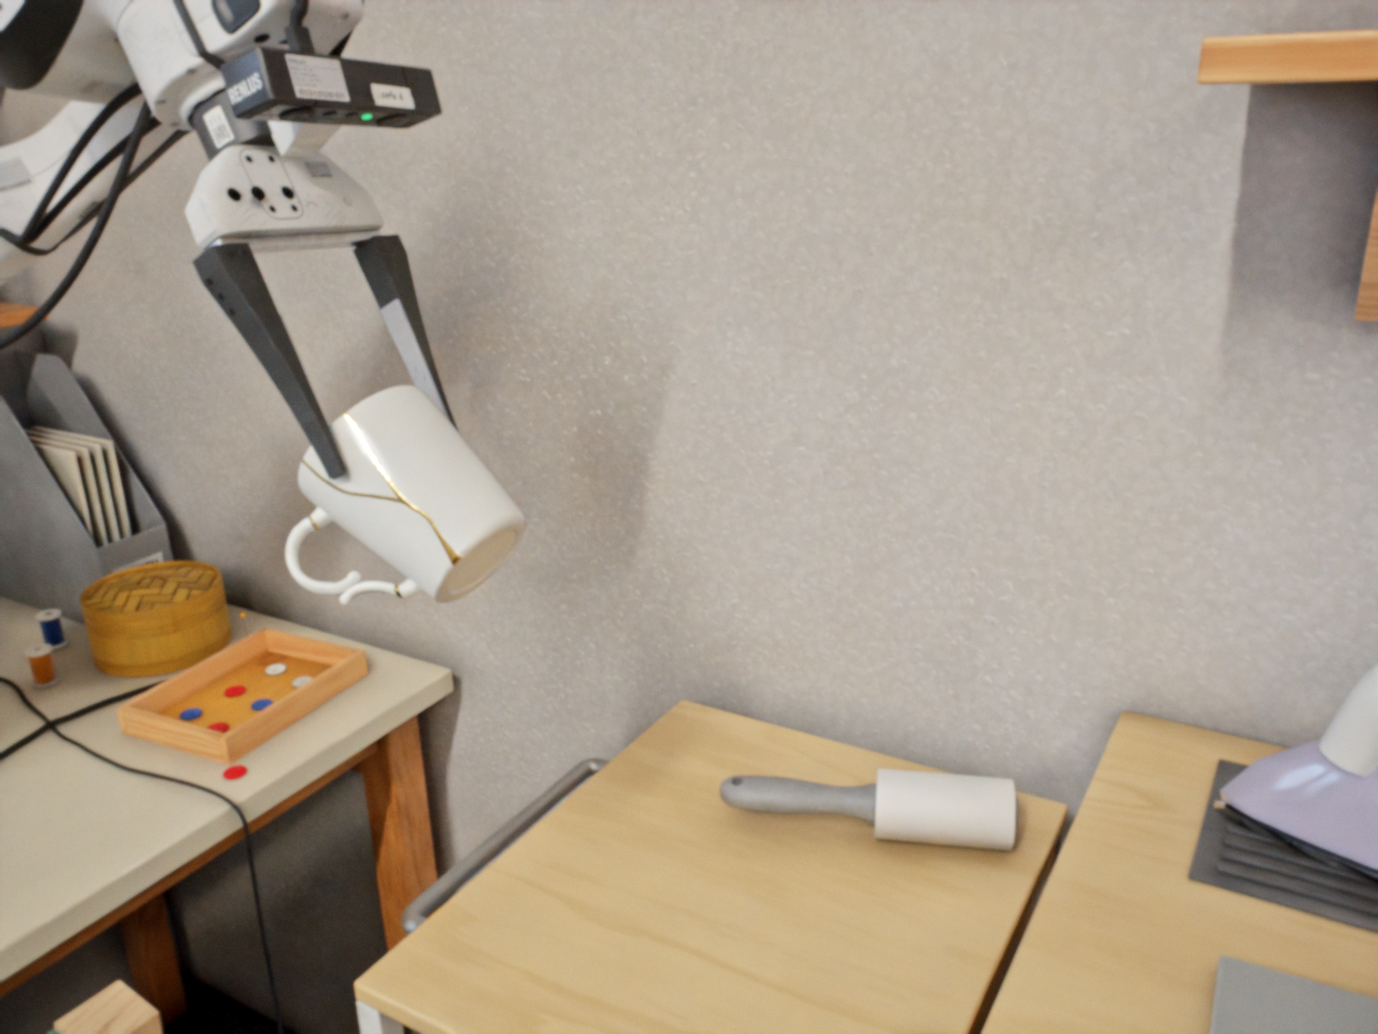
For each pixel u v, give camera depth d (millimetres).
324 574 1353
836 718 1033
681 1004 706
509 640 1224
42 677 1233
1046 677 914
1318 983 594
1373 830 672
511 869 835
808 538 989
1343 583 779
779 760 964
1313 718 817
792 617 1024
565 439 1096
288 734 1132
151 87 598
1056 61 770
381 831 1284
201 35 578
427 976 734
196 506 1444
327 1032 1689
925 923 769
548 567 1160
